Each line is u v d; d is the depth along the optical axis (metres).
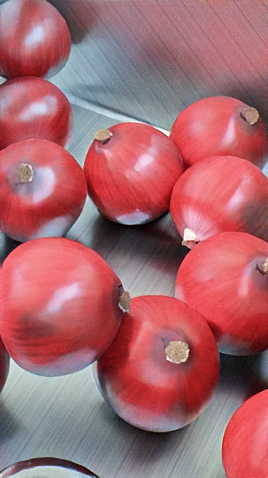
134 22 0.735
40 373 0.492
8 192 0.620
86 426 0.536
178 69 0.733
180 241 0.663
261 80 0.695
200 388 0.498
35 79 0.712
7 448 0.524
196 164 0.632
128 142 0.642
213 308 0.541
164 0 0.709
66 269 0.488
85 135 0.769
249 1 0.668
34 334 0.478
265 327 0.538
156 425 0.503
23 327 0.479
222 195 0.599
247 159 0.665
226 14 0.684
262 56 0.684
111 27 0.750
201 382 0.498
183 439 0.528
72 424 0.537
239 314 0.535
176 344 0.492
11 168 0.623
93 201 0.659
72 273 0.487
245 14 0.675
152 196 0.634
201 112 0.678
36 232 0.628
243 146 0.662
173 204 0.629
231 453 0.469
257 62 0.689
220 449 0.523
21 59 0.722
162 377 0.492
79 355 0.483
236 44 0.692
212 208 0.599
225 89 0.717
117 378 0.503
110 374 0.507
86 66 0.786
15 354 0.489
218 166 0.617
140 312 0.515
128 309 0.506
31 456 0.520
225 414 0.542
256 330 0.537
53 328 0.476
